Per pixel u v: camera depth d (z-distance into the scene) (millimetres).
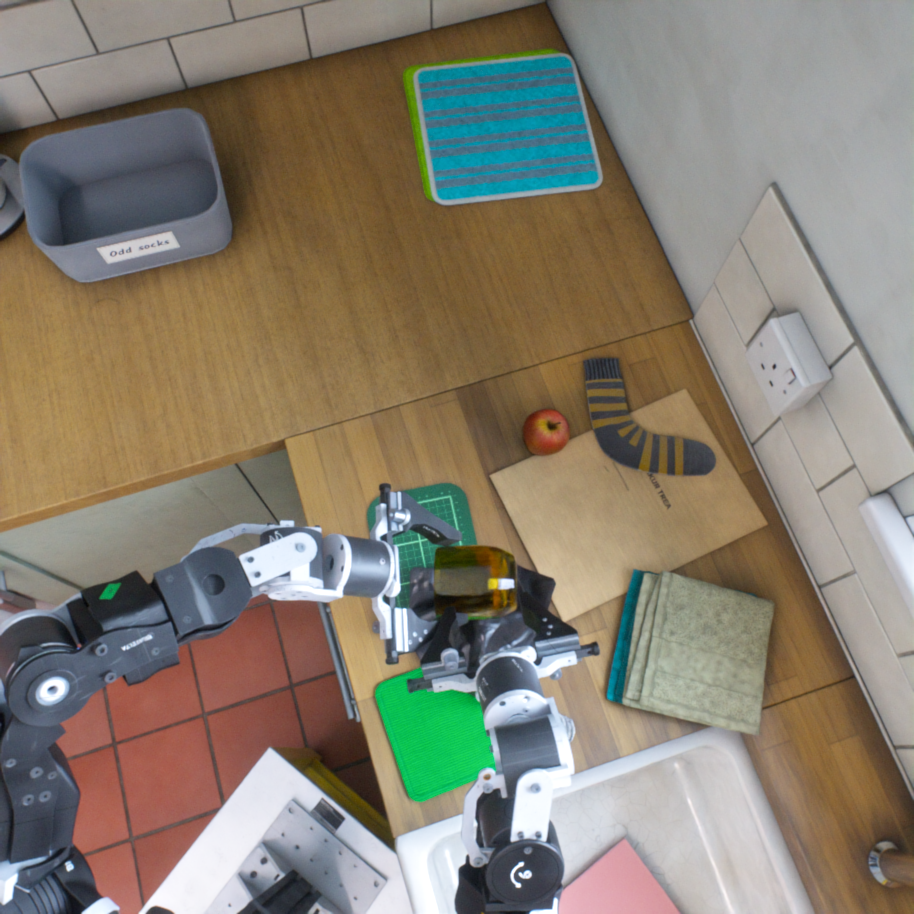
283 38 1276
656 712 983
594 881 1161
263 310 1180
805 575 1060
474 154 1267
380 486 851
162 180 1246
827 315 866
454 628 823
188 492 1255
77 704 630
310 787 1369
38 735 627
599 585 1049
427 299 1188
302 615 1931
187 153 1245
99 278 1185
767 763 985
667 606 1014
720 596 1016
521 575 1051
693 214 1103
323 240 1219
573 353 1163
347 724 1852
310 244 1217
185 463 1103
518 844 651
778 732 997
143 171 1251
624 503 1085
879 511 854
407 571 1055
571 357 1160
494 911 685
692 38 979
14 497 1086
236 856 1334
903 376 793
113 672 636
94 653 628
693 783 1209
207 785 1808
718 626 1007
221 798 1801
